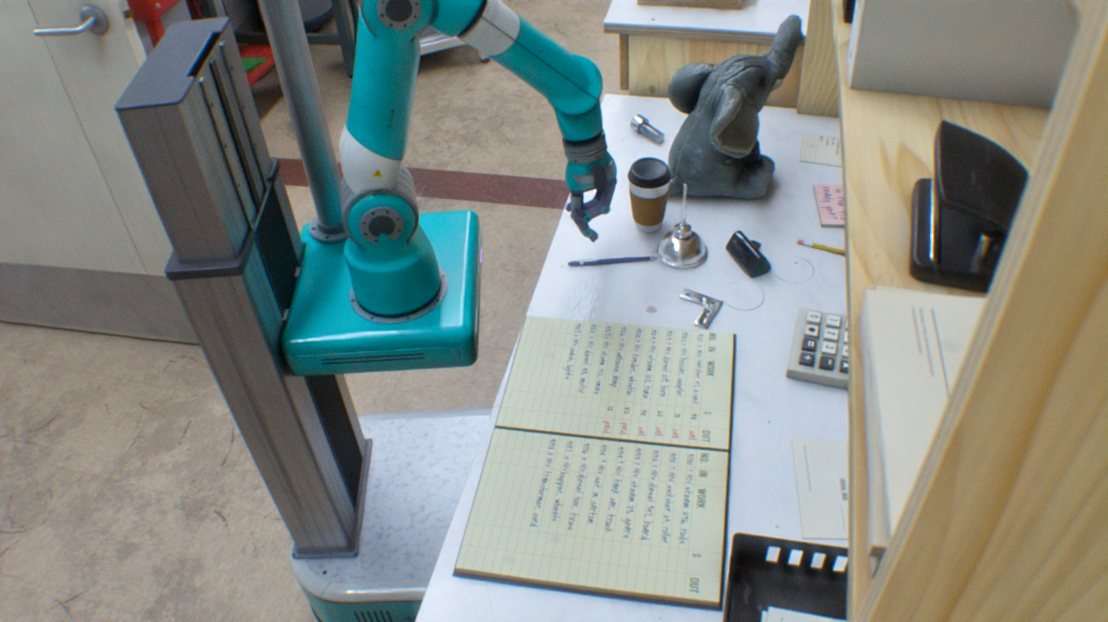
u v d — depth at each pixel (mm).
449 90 3295
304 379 1349
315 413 1395
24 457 2096
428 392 2167
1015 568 334
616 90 3197
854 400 533
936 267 593
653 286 1263
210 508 1948
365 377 2221
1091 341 250
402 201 1140
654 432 1052
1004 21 724
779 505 972
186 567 1833
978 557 335
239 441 2092
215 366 1222
